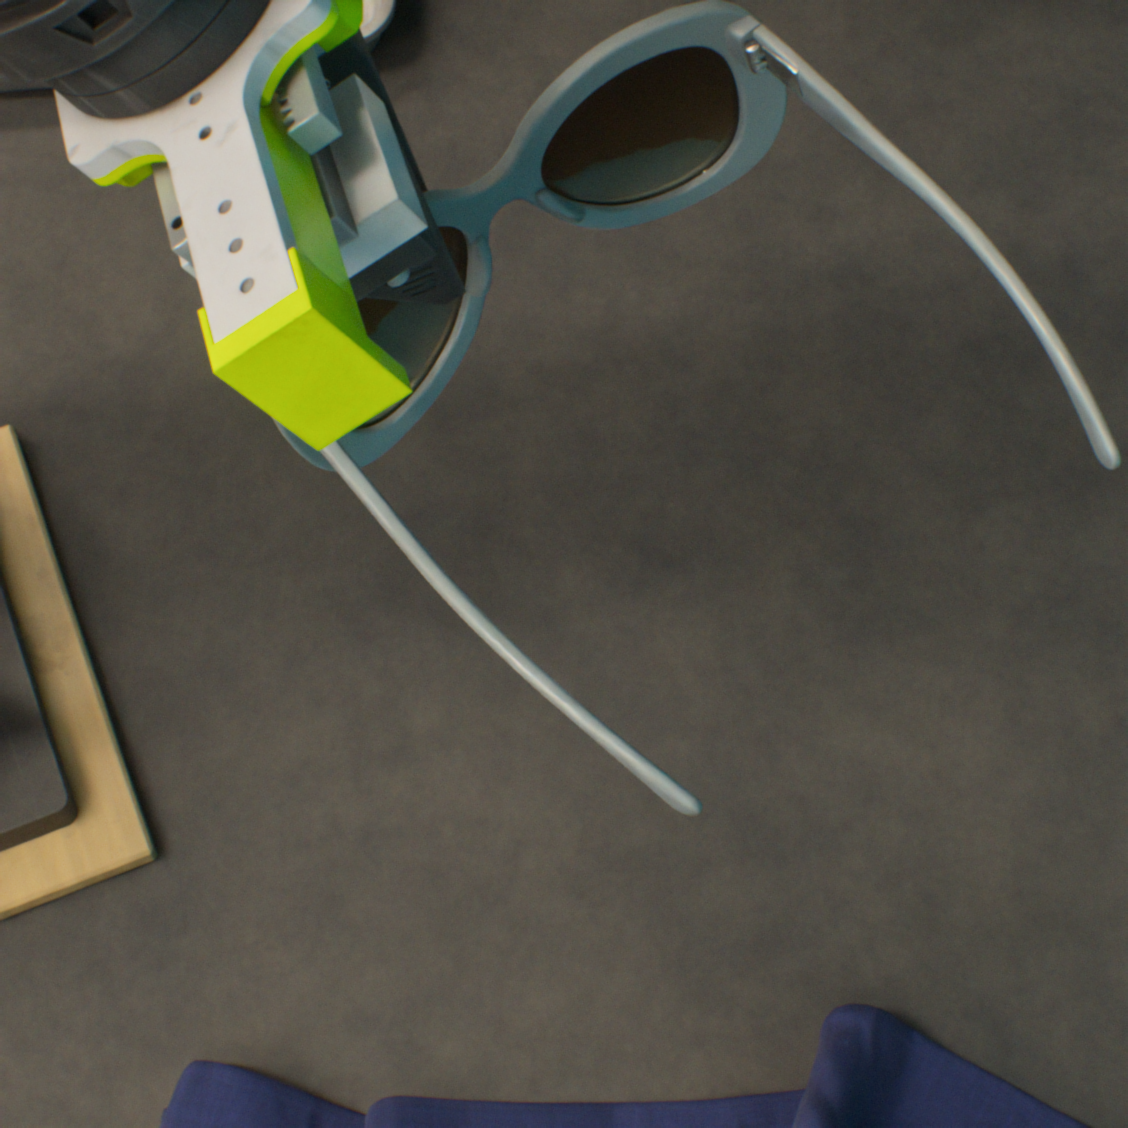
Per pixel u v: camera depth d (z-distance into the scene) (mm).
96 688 726
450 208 476
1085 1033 672
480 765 720
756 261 805
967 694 726
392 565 754
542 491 765
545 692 422
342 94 414
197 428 781
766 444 771
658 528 757
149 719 731
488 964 689
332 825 712
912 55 848
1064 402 775
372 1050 678
